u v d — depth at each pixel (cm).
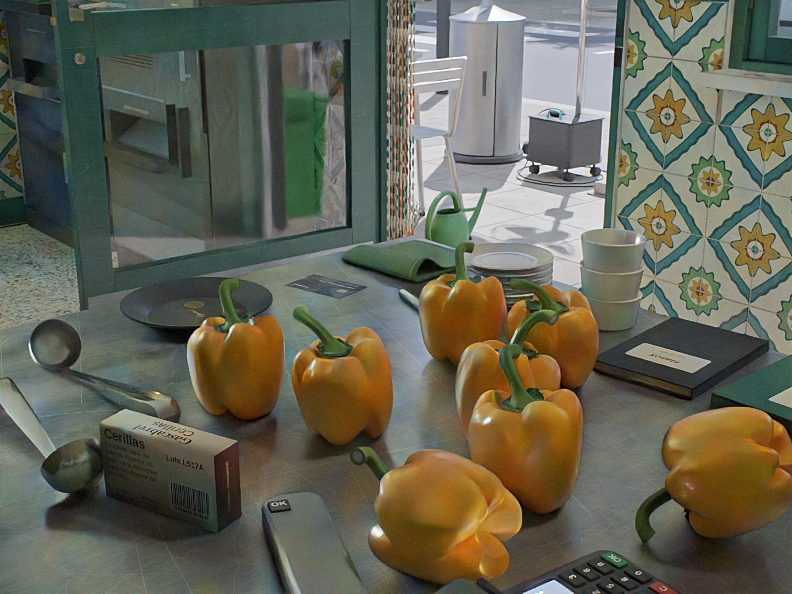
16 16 448.2
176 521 81.8
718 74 248.6
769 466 75.1
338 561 73.0
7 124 475.5
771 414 96.5
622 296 118.2
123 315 124.2
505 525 72.4
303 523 77.5
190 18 316.6
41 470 84.0
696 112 266.6
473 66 592.3
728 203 264.9
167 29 313.3
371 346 92.1
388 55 371.5
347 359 90.8
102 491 86.1
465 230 437.8
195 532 80.4
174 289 128.9
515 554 77.6
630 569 70.8
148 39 310.7
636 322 122.3
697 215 272.5
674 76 269.3
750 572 75.5
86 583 74.2
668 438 78.9
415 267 134.5
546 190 550.5
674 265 281.0
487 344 94.6
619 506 84.0
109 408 100.6
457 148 612.0
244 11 326.1
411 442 94.2
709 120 264.2
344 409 90.7
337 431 91.7
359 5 349.3
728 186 264.0
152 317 122.4
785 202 253.2
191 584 74.1
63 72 298.9
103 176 313.4
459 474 71.5
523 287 101.0
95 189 312.9
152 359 111.8
